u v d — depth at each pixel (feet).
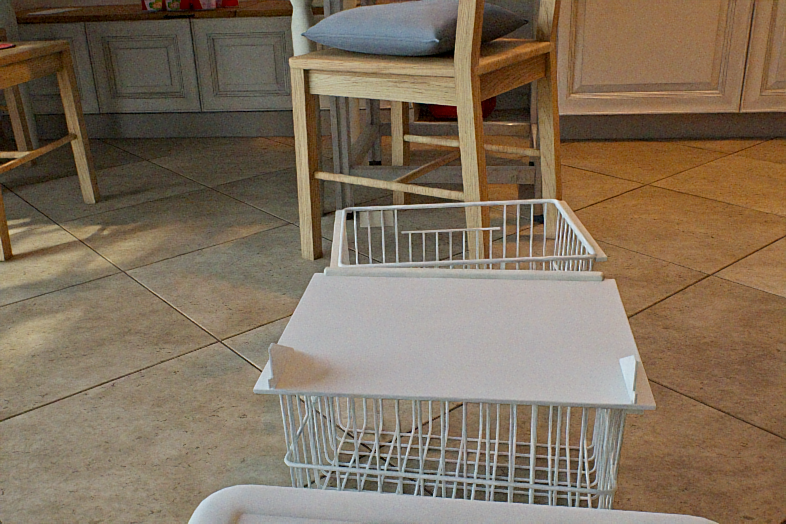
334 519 1.558
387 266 3.831
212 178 8.122
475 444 3.740
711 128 8.849
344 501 1.593
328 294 3.464
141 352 4.709
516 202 4.653
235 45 9.381
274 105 9.613
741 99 8.462
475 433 3.822
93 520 3.344
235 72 9.493
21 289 5.650
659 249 5.897
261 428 3.928
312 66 5.318
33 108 9.938
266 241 6.363
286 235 6.475
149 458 3.733
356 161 6.919
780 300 5.032
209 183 7.958
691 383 4.164
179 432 3.923
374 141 7.863
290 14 9.061
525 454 3.632
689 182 7.389
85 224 6.922
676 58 8.363
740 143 8.618
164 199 7.513
